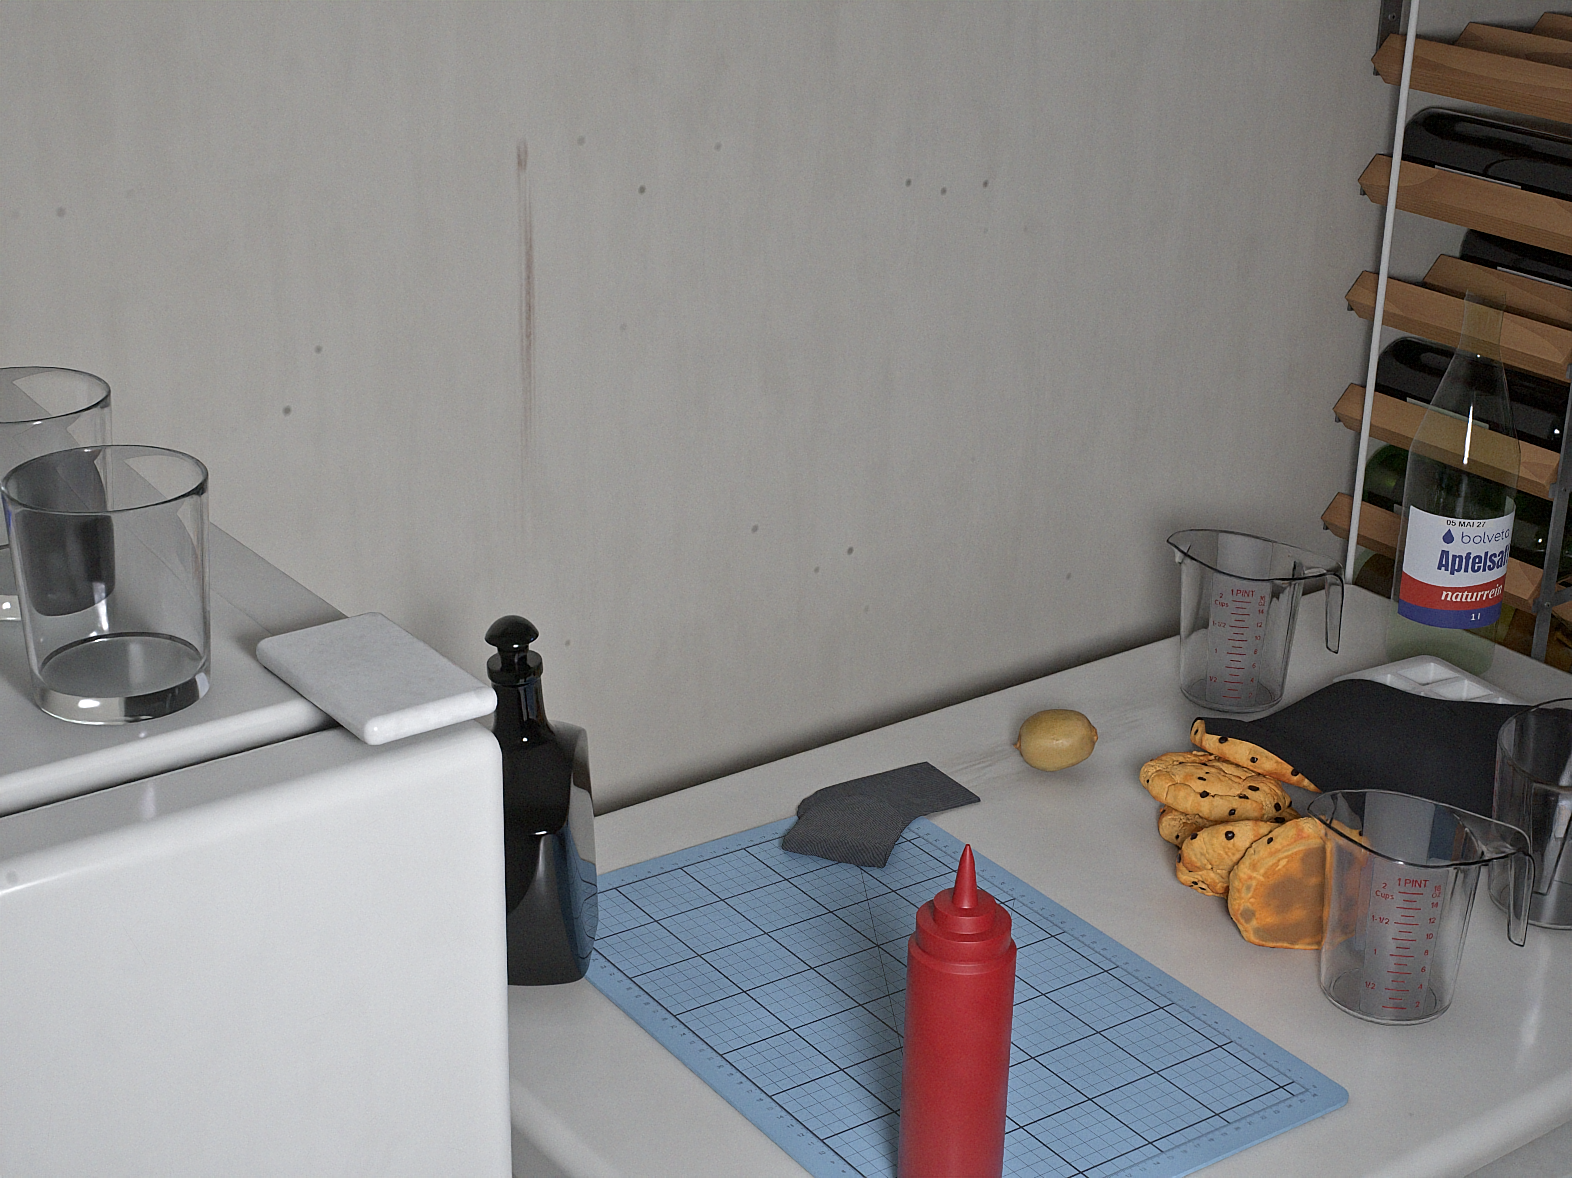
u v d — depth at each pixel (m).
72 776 0.971
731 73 1.757
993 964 1.254
